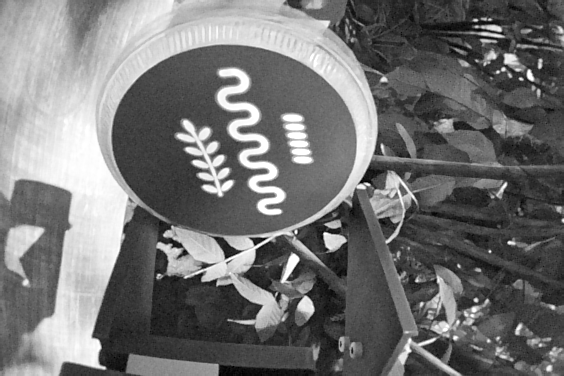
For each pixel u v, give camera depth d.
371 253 0.138
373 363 0.122
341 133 0.103
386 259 0.130
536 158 1.186
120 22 0.348
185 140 0.102
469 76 1.102
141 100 0.093
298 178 0.113
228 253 1.336
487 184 1.046
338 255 1.792
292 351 0.101
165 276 1.244
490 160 0.981
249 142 0.103
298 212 0.123
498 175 0.605
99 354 0.096
